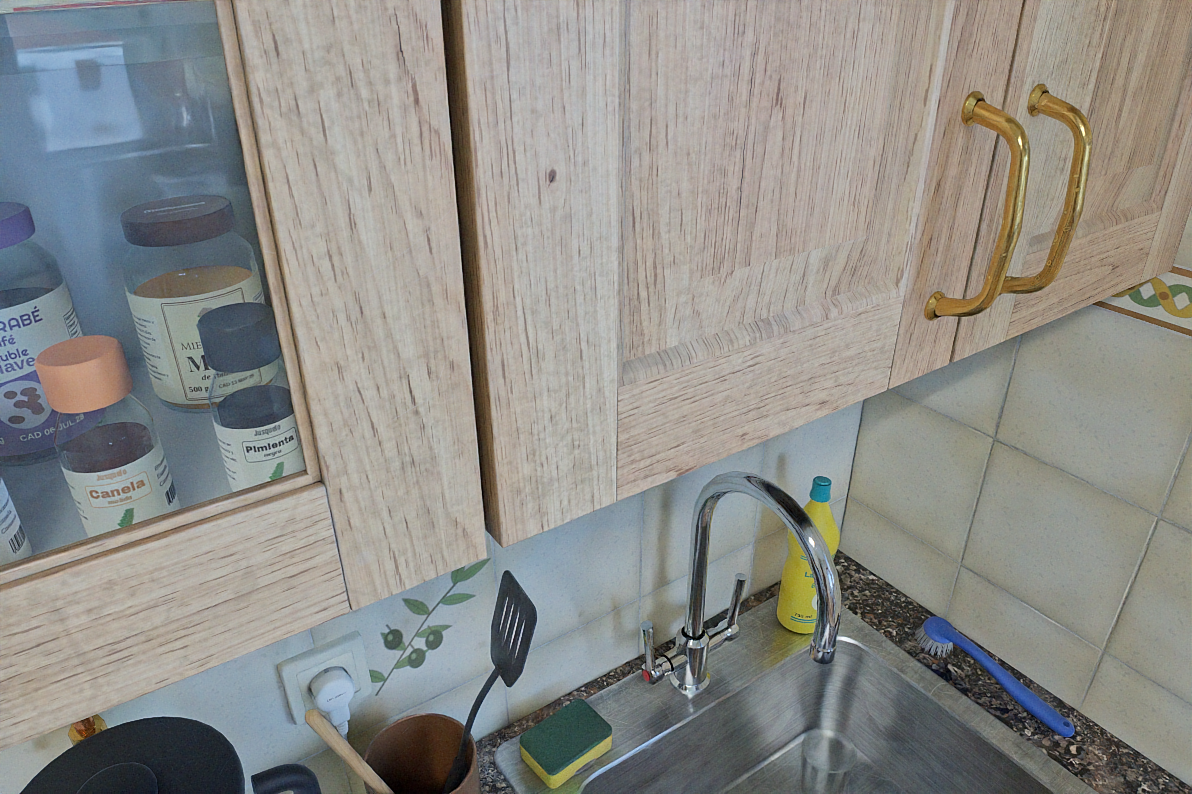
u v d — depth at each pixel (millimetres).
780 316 460
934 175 481
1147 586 871
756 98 379
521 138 318
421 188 303
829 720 1156
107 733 532
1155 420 819
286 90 262
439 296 325
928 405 1058
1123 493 868
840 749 1138
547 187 333
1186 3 581
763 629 1115
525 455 384
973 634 1095
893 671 1048
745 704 1045
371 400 326
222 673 725
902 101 446
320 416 316
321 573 345
